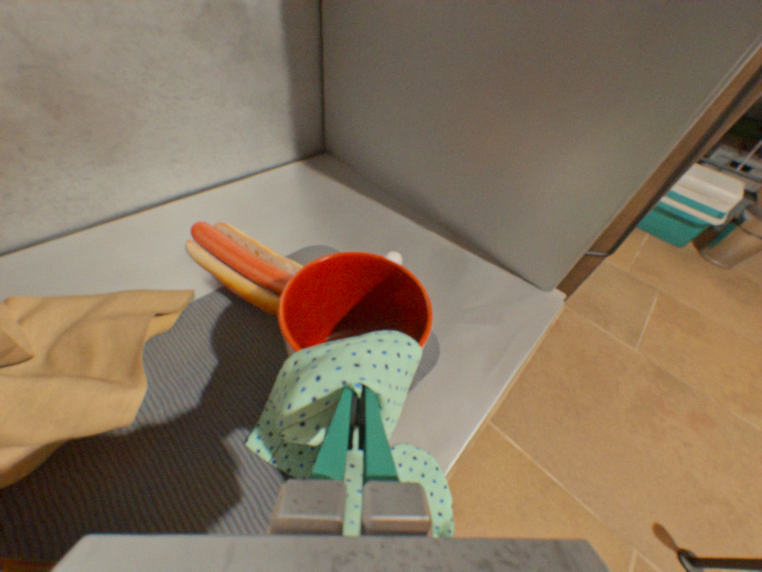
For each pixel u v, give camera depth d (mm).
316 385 122
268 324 251
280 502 63
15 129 232
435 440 213
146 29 251
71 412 158
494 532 778
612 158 230
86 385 166
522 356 267
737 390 1162
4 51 209
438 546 52
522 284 327
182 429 194
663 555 795
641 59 195
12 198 252
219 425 199
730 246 1595
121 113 269
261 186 379
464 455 888
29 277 254
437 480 195
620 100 211
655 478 916
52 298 236
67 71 234
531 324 292
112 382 175
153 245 294
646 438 992
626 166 226
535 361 1126
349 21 321
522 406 1006
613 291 1435
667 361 1208
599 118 223
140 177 307
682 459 964
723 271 1657
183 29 267
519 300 311
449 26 260
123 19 239
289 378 135
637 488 891
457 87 280
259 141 376
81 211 289
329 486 68
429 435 214
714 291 1534
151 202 328
